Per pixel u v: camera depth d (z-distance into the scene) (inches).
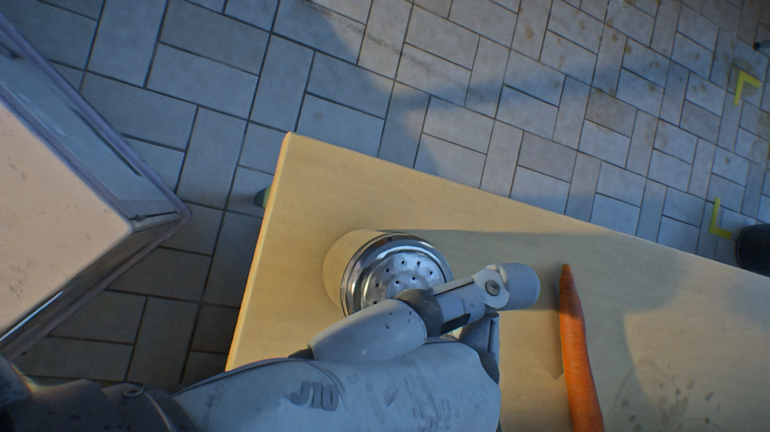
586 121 57.93
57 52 36.02
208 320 41.06
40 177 16.21
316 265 11.20
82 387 2.79
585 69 57.59
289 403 3.29
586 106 57.95
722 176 69.00
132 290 38.62
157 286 39.36
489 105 52.12
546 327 14.13
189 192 40.10
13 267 15.99
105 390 3.05
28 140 16.04
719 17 67.47
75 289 21.77
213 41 40.46
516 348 13.70
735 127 69.80
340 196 11.39
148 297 39.15
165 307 39.65
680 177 65.26
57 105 23.71
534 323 13.93
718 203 68.74
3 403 2.54
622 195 60.86
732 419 17.99
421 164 48.95
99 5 37.02
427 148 49.17
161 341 39.62
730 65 68.84
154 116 38.84
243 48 41.47
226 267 41.52
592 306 14.85
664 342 16.28
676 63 64.26
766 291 18.60
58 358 36.72
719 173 68.65
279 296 10.87
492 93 52.22
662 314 16.19
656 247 15.95
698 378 17.09
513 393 13.71
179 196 39.80
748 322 18.19
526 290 5.53
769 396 18.93
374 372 3.82
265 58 42.27
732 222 70.28
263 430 3.09
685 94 65.20
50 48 35.83
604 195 59.68
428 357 4.17
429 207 12.38
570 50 56.52
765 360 18.73
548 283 14.10
